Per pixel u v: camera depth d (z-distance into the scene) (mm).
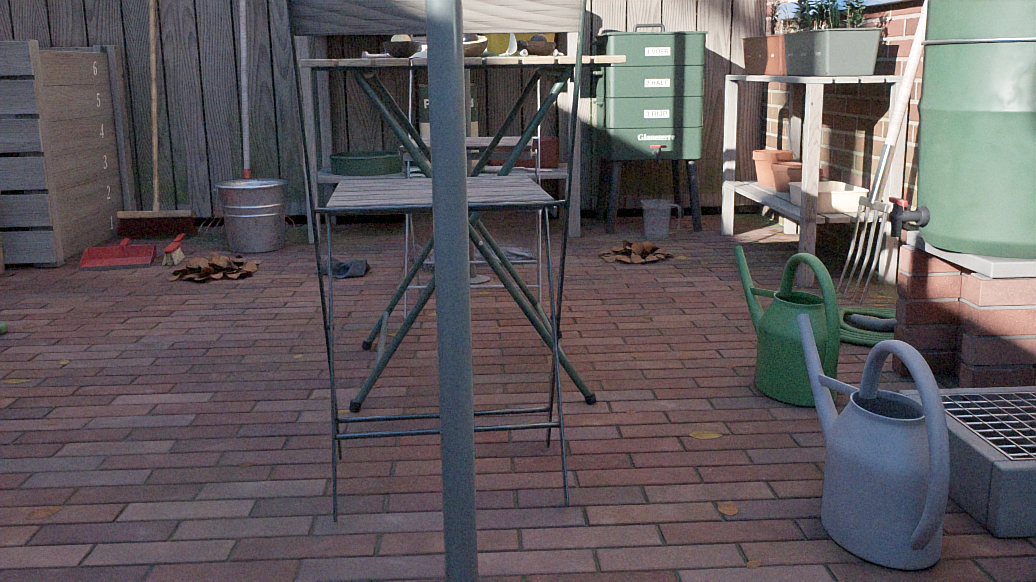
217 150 4359
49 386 2194
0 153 3445
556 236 4023
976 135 1795
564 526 1489
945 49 1832
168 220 4100
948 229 1878
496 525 1491
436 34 993
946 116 1840
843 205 3058
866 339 2409
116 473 1706
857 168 3357
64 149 3699
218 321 2735
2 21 4197
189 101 4307
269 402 2060
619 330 2577
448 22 990
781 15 4011
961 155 1826
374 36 4283
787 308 1994
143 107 4303
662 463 1711
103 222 4067
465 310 1062
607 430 1873
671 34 3902
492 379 2191
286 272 3387
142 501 1597
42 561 1401
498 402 2038
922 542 1309
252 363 2347
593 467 1701
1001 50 1740
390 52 1923
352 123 4361
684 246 3751
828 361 1912
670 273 3285
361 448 1802
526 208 1640
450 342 1064
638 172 4469
